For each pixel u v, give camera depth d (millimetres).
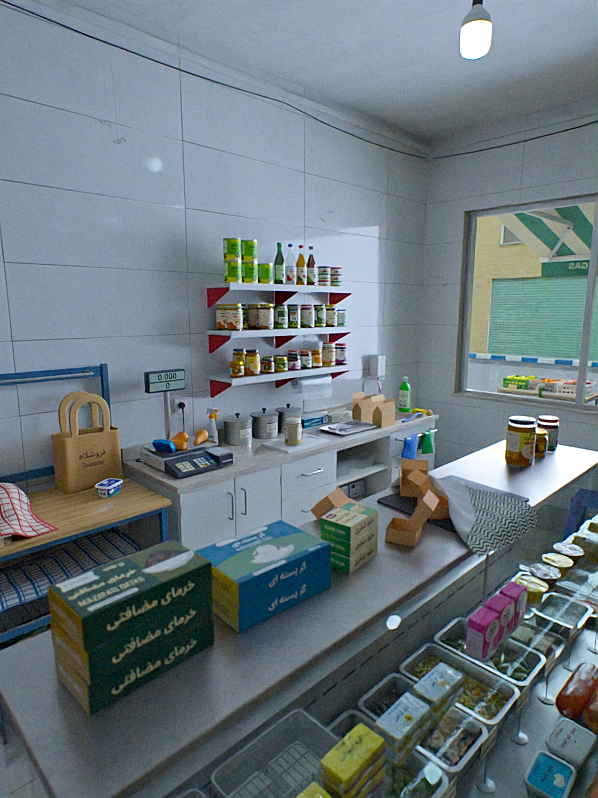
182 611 702
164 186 2613
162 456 2478
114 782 534
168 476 2404
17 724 610
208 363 2946
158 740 586
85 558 2221
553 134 3522
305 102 3167
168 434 2669
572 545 1427
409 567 975
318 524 1167
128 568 706
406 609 1434
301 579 854
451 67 2909
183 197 2696
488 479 1473
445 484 1412
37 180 2199
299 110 3161
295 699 1107
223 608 802
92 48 2285
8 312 2188
